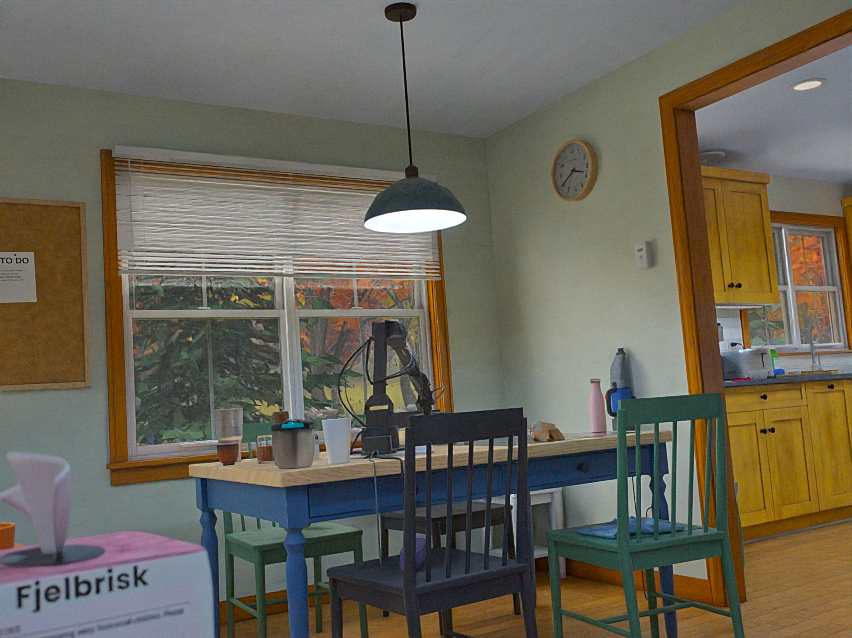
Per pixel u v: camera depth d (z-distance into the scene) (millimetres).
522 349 4602
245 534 3293
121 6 3054
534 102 4352
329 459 2513
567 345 4288
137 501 3662
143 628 370
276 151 4206
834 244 6601
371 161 4482
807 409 5137
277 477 2312
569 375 4276
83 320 3624
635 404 2488
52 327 3560
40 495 399
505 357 4734
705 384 3557
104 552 403
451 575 2229
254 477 2466
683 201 3636
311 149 4307
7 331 3470
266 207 4087
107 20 3151
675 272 3681
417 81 3959
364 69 3775
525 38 3570
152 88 3819
